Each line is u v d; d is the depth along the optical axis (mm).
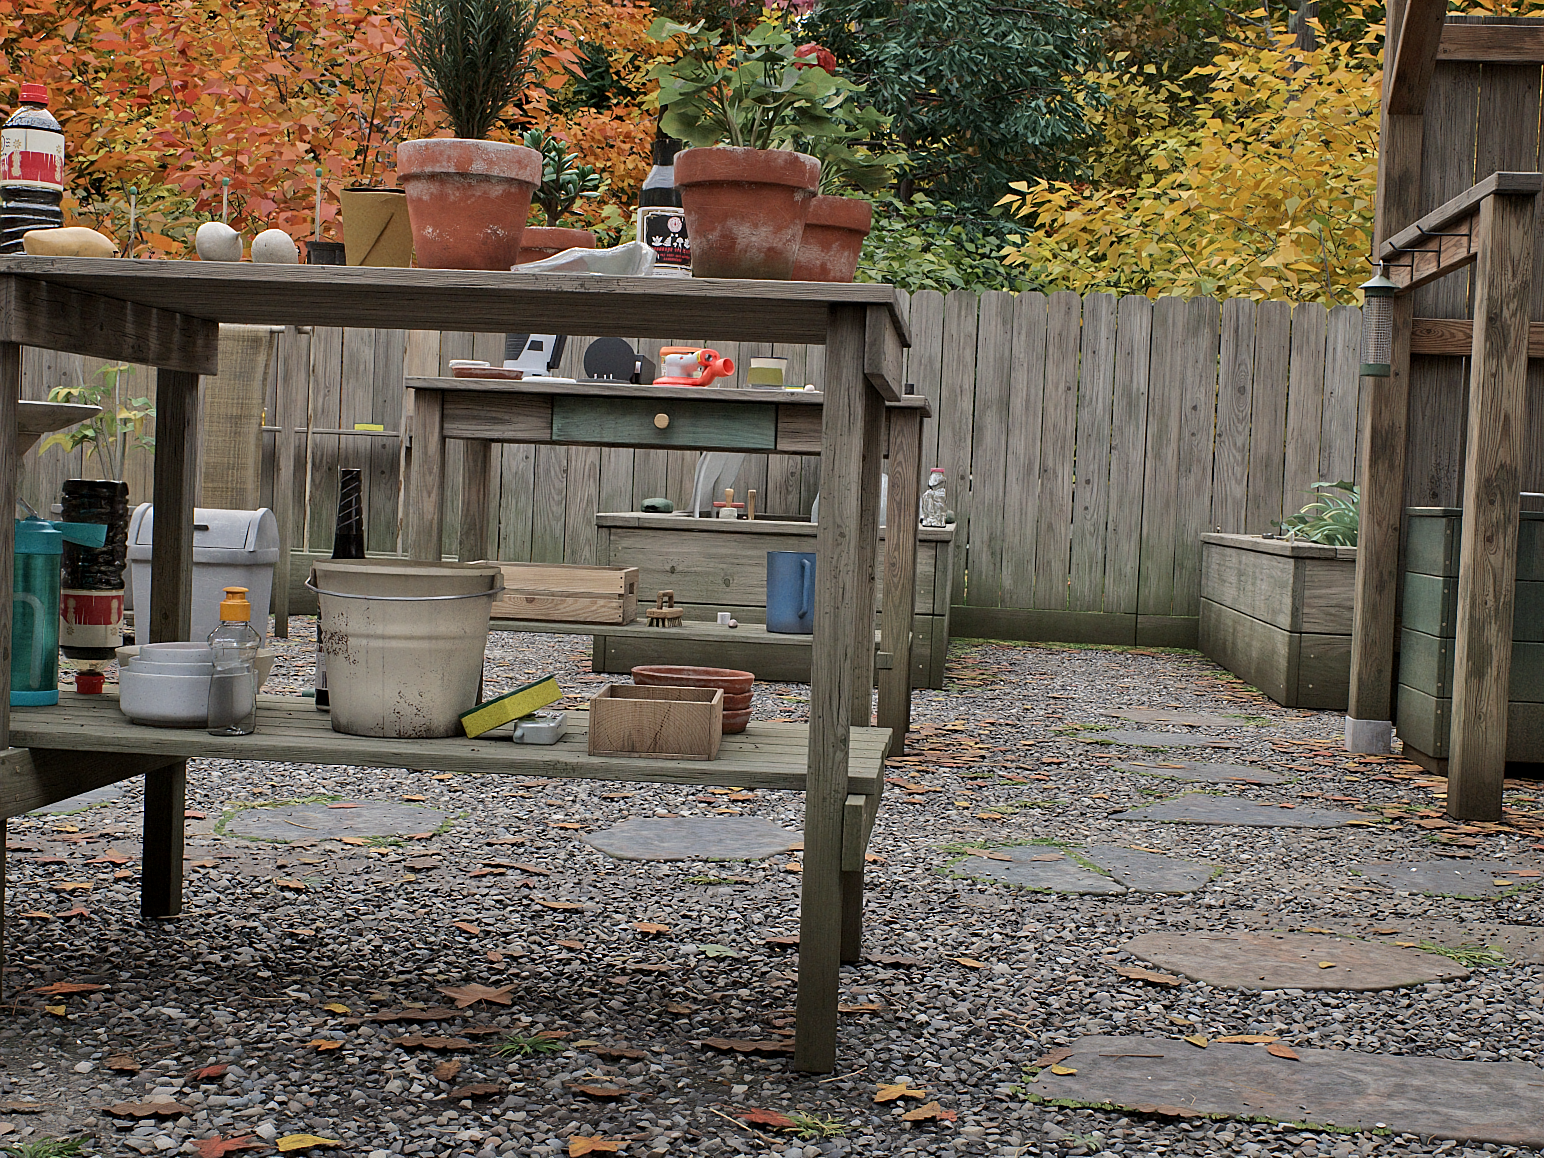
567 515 9016
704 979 2510
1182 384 8757
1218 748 5193
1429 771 4876
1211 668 7817
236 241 2186
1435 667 4787
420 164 2169
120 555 2594
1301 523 8084
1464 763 4090
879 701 4713
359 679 2283
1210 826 3905
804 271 2465
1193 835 3808
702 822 3660
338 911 2807
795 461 8916
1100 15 37903
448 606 2284
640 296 2098
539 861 3236
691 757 2213
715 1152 1865
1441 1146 1967
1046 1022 2375
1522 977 2704
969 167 20611
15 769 2198
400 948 2612
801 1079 2109
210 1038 2158
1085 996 2512
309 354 9099
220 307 2475
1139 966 2691
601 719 2213
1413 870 3467
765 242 2156
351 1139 1862
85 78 12919
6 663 2208
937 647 6422
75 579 2574
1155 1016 2416
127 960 2482
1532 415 5210
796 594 4883
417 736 2293
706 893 3053
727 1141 1888
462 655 2310
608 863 3248
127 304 2431
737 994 2430
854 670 2611
